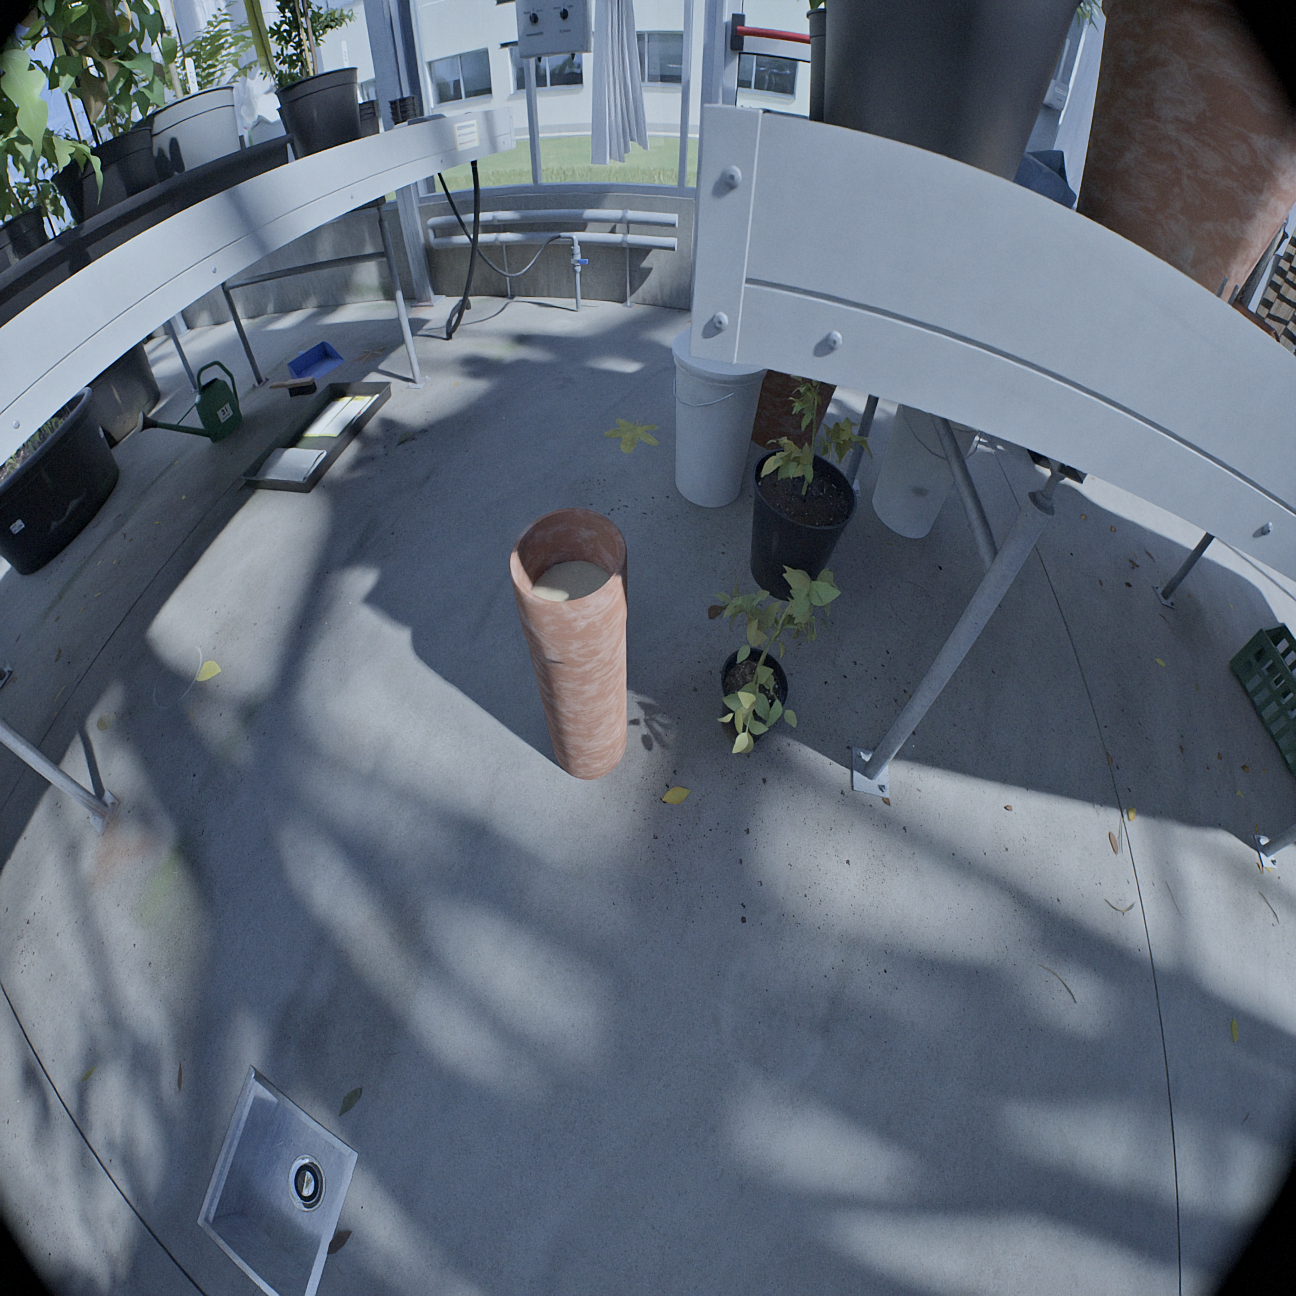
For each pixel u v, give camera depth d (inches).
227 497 54.72
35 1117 14.71
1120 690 36.76
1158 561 48.85
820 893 28.89
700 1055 23.87
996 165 8.53
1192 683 36.77
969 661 39.18
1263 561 8.14
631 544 47.15
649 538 47.64
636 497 51.32
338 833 30.60
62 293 13.98
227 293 63.32
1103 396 8.37
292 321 97.36
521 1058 23.65
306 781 32.67
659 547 46.92
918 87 7.95
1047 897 26.98
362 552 47.09
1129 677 37.62
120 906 25.01
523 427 59.86
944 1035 23.15
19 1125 13.87
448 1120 21.41
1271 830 25.76
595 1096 22.65
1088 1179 16.33
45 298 13.13
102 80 12.90
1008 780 32.46
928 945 26.37
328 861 29.40
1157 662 38.63
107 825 28.34
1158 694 36.22
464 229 63.92
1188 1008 20.09
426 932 27.38
